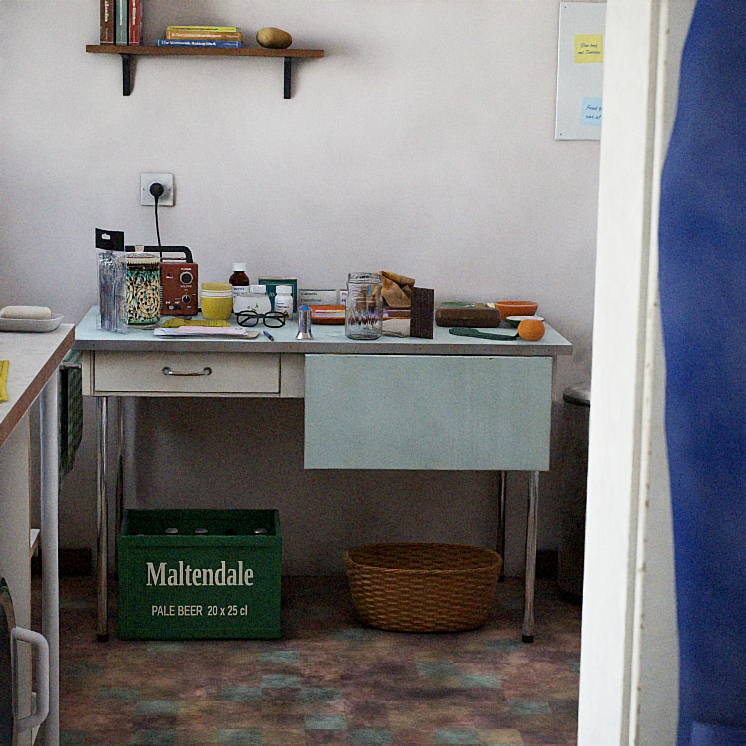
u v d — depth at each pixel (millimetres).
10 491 2863
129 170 4910
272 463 5054
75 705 4018
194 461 5041
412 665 4340
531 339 4419
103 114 4883
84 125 4885
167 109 4891
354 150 4937
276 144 4922
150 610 4476
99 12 4842
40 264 4934
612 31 1229
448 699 4106
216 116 4901
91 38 4851
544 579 5117
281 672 4270
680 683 1060
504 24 4909
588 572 1296
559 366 5060
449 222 4981
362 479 5076
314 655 4401
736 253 1010
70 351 4566
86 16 4842
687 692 1058
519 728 3930
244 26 4870
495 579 4630
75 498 5037
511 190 4978
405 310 4758
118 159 4904
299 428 5044
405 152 4945
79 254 4936
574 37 4915
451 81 4923
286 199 4946
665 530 1151
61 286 4947
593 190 4991
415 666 4333
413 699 4101
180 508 5059
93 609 4744
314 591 4951
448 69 4918
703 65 1024
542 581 5096
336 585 5015
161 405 5012
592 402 1288
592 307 5040
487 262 5004
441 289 5008
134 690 4124
